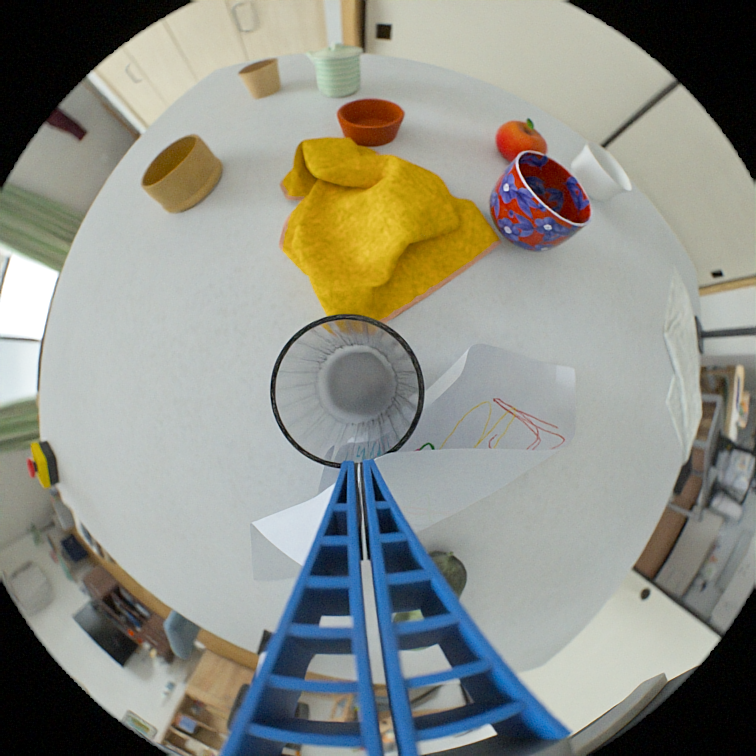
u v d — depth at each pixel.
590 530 0.225
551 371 0.208
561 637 0.241
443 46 0.239
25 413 0.667
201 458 0.204
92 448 0.196
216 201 0.193
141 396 0.199
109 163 0.763
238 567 0.210
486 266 0.207
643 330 0.217
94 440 0.196
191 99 0.171
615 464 0.222
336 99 0.190
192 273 0.197
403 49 0.284
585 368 0.214
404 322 0.206
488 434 0.209
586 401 0.216
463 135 0.199
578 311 0.212
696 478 1.312
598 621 0.488
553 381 0.205
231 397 0.203
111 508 0.201
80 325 0.188
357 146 0.178
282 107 0.188
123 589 1.044
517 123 0.147
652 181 0.290
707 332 0.192
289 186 0.194
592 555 0.228
